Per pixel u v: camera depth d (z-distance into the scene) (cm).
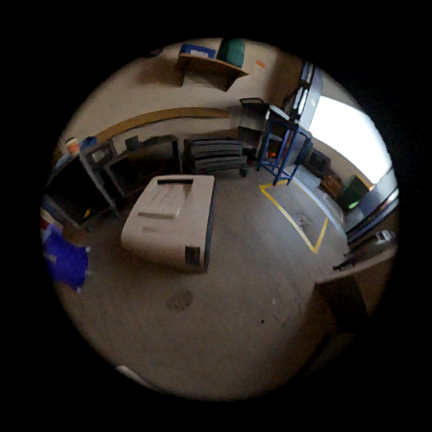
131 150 37.7
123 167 51.8
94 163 22.2
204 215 35.3
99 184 29.6
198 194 40.7
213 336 25.0
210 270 45.7
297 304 32.9
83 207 34.1
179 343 20.0
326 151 125.2
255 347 20.2
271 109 51.3
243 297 38.3
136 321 21.1
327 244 58.5
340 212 104.8
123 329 14.6
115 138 39.2
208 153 74.1
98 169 27.2
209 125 85.1
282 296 37.3
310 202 94.6
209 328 27.6
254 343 21.9
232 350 19.9
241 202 75.7
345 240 62.8
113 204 45.7
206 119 77.0
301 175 144.0
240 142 77.1
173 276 41.3
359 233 42.1
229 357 17.0
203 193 41.2
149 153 77.1
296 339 18.3
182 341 21.1
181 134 80.4
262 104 50.8
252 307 34.9
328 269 43.8
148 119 46.6
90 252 31.9
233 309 34.4
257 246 55.4
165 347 16.6
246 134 114.3
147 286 35.0
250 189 87.6
